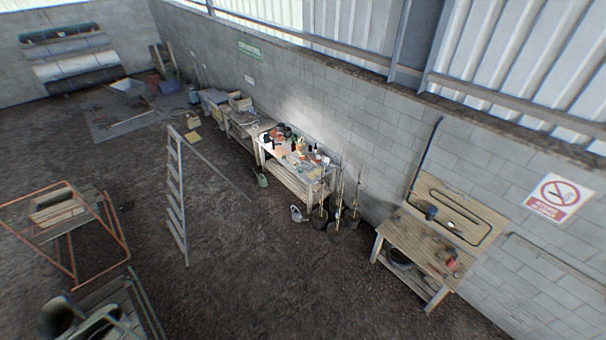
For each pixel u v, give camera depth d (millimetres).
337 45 3374
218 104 6120
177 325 3297
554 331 2642
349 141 3860
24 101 8124
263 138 4771
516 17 2005
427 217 3135
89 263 3961
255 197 4910
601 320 2248
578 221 2069
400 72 2878
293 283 3673
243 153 5920
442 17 2269
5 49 7309
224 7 5462
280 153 4561
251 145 5751
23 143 6426
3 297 3588
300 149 4580
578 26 1775
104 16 8353
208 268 3868
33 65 7851
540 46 1971
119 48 9039
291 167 4284
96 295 2736
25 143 6423
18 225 4525
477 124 2339
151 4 8672
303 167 4245
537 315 2716
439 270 2918
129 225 4483
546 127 2198
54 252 4112
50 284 3721
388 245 3865
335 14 3336
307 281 3691
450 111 2478
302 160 4412
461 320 3265
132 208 4769
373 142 3483
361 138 3630
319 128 4309
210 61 6779
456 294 3505
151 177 5387
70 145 6312
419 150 2969
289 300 3501
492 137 2302
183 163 5703
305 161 4306
